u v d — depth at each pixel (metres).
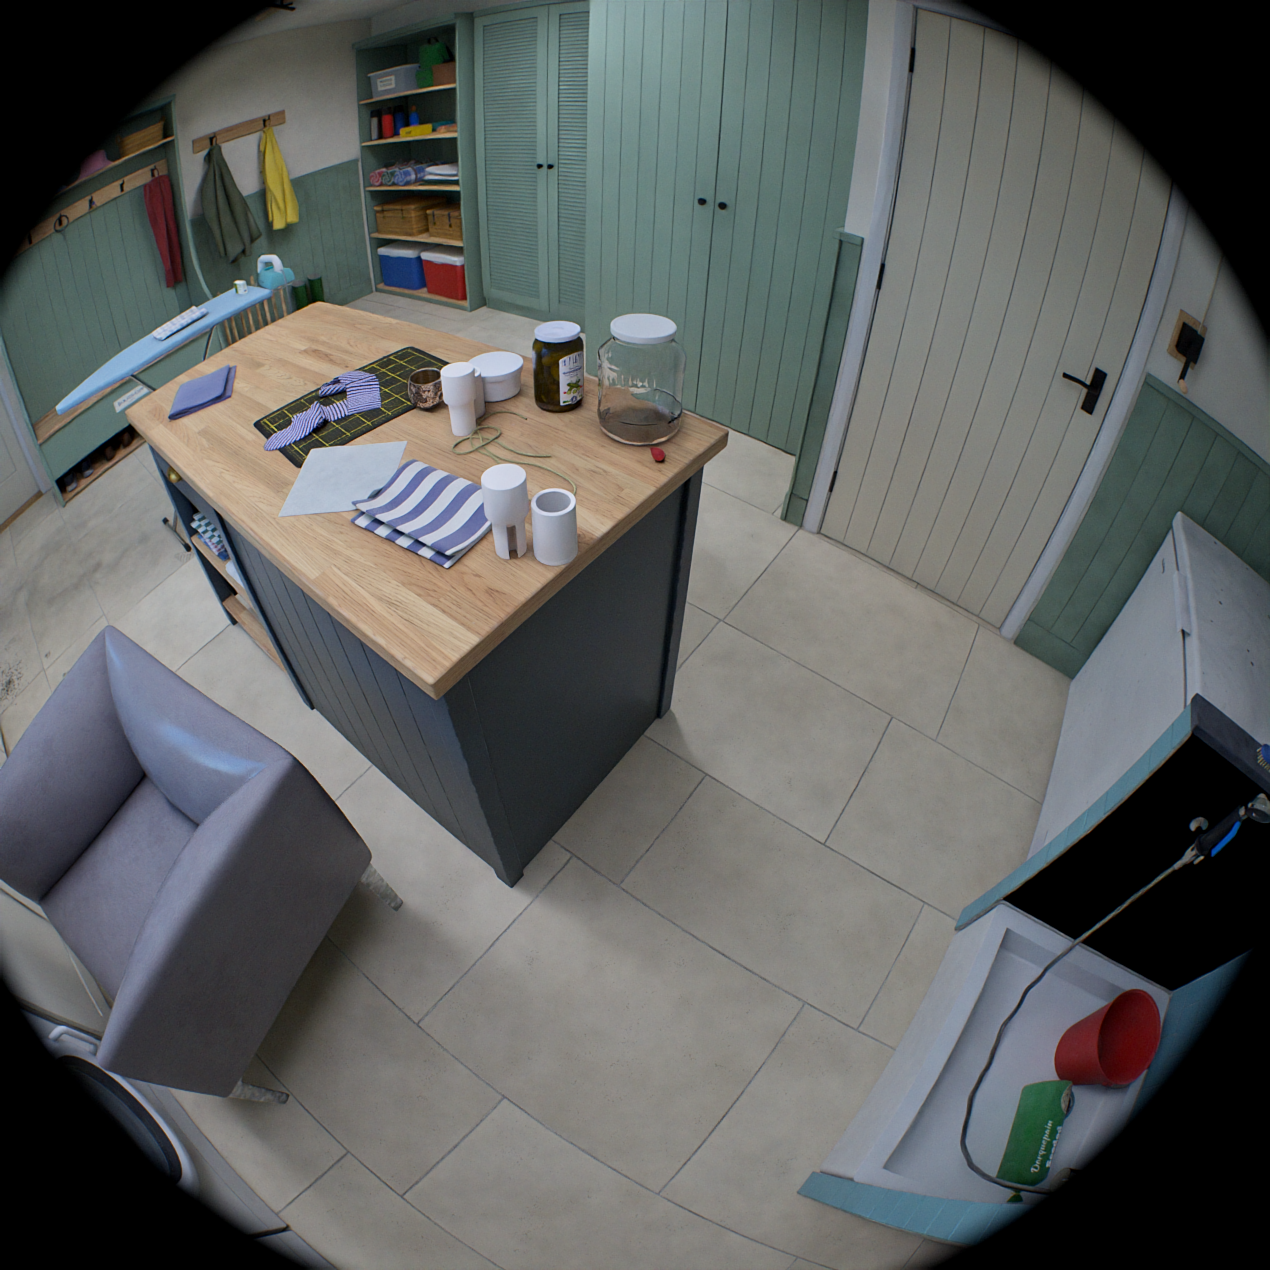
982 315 1.500
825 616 2.138
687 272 2.468
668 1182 1.017
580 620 1.166
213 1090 0.778
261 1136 0.972
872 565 2.319
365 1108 1.088
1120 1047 0.924
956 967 1.226
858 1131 1.008
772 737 1.824
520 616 0.907
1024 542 1.850
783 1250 0.860
